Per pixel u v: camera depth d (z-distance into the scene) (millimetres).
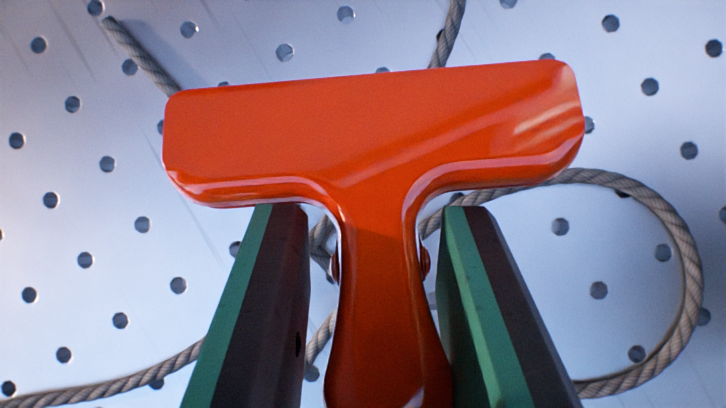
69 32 219
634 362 207
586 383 205
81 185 219
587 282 207
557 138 104
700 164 205
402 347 94
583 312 208
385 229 100
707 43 209
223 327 72
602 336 207
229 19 215
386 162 105
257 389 63
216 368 65
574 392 65
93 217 219
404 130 106
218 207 115
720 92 204
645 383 206
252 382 63
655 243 206
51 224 220
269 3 214
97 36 218
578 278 208
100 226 219
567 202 208
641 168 206
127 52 213
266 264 86
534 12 208
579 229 207
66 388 220
